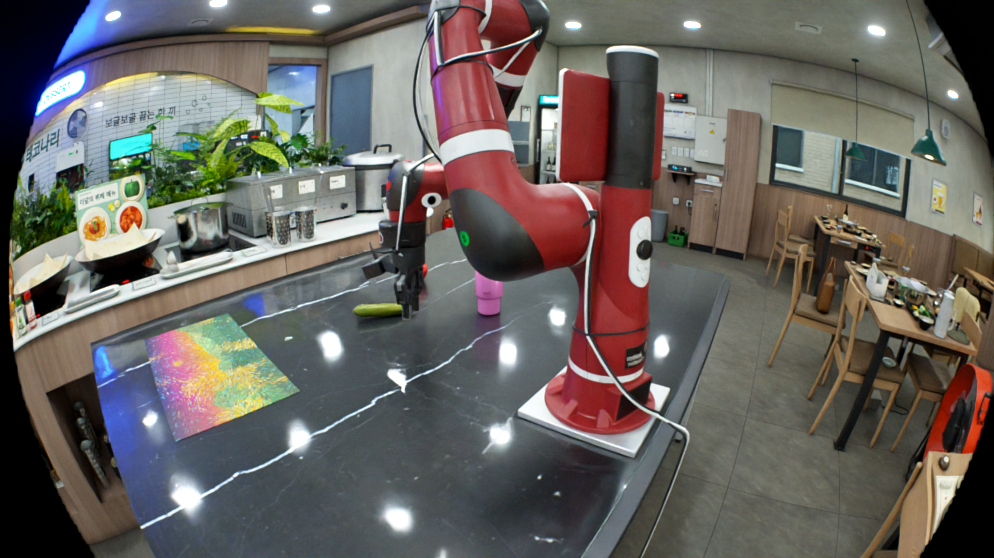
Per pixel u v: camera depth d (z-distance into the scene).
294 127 5.898
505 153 0.586
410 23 4.067
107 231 1.256
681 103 5.265
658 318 1.174
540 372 0.897
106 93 2.577
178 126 3.567
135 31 2.402
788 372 2.381
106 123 2.714
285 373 0.822
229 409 0.671
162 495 0.426
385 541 0.462
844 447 1.589
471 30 0.577
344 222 1.953
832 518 1.181
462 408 0.766
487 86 0.582
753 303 3.564
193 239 1.408
